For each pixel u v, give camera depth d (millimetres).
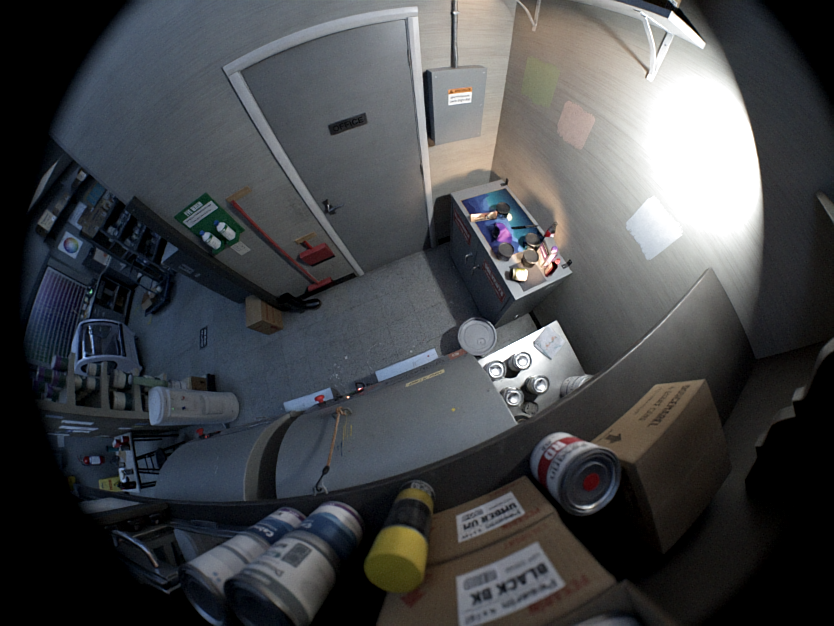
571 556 107
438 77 866
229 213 1017
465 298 2207
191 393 1198
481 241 1402
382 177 1413
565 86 736
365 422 525
